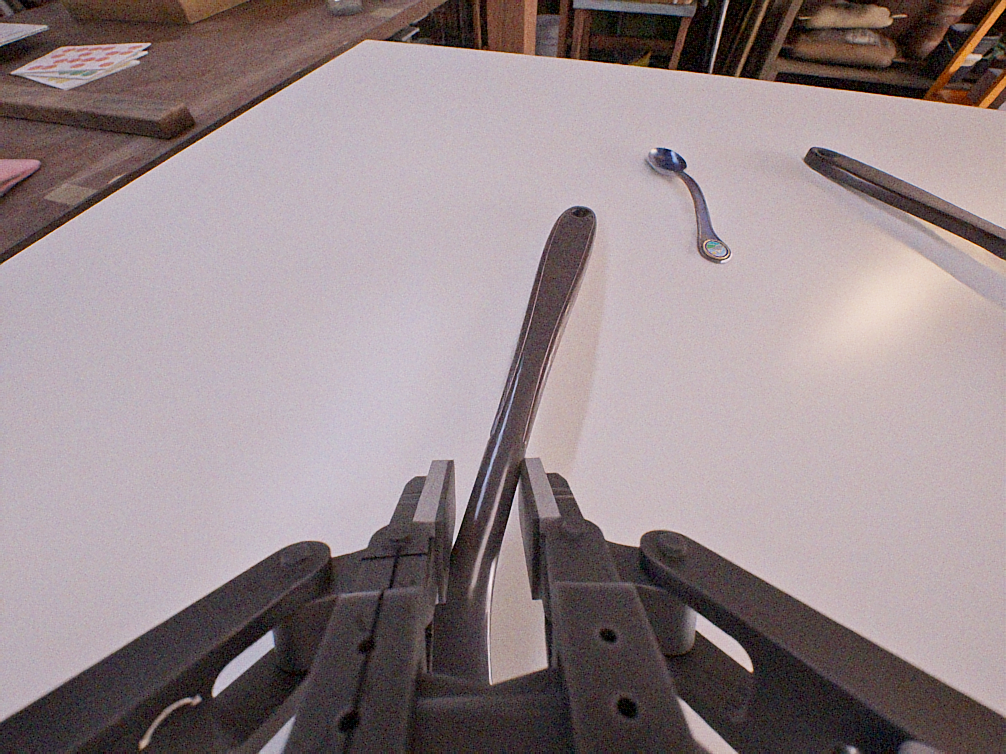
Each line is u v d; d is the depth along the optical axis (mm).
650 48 2160
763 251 212
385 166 272
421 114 320
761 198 241
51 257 223
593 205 240
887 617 115
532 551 88
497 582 123
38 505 139
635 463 144
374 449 150
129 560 128
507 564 126
